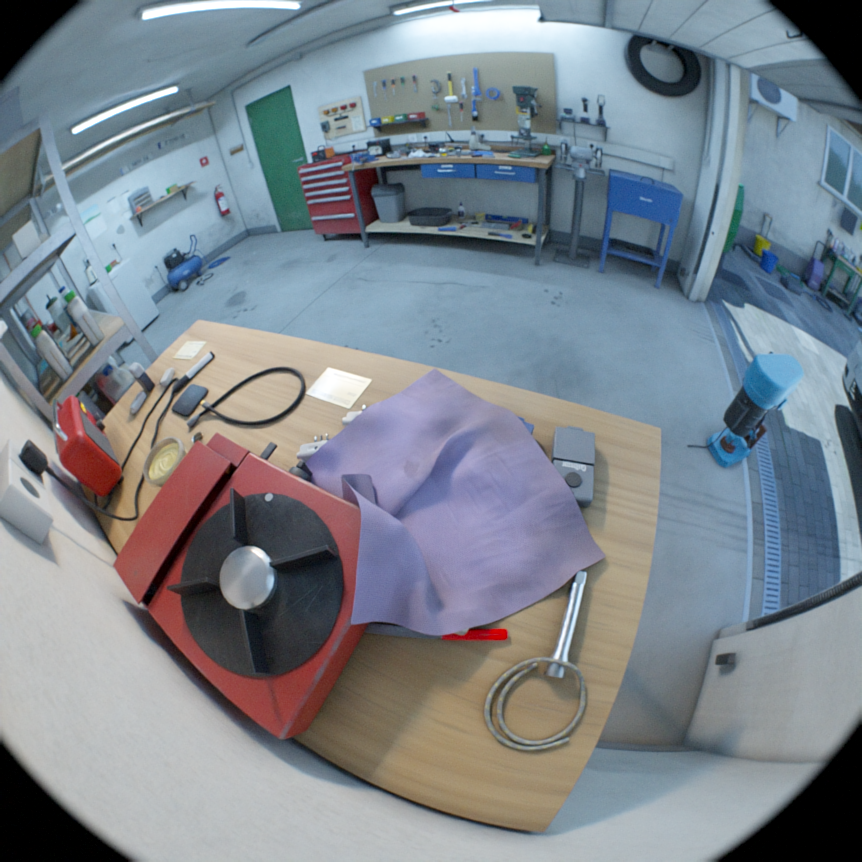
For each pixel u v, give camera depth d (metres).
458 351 1.914
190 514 0.341
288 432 0.526
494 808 0.163
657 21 0.519
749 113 1.513
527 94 1.652
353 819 0.126
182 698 0.189
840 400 1.218
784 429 1.233
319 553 0.291
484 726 0.238
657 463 0.410
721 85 0.773
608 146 1.866
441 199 2.992
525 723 0.233
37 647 0.076
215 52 1.227
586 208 2.432
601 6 0.591
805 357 1.569
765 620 0.525
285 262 3.243
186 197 3.158
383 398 0.550
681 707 0.610
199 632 0.254
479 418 0.483
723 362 1.639
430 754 0.221
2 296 0.324
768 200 2.278
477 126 2.228
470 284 2.405
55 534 0.245
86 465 0.399
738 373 1.561
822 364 1.487
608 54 1.219
